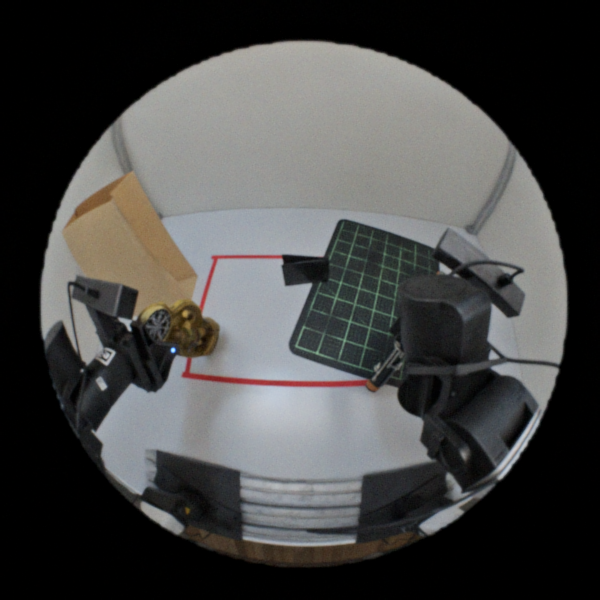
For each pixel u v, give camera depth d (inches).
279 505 12.14
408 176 22.33
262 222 26.90
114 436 13.66
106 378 6.25
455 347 4.48
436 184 22.46
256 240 25.34
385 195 25.47
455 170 19.77
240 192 25.95
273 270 23.19
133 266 13.73
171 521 5.27
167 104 12.64
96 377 5.83
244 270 23.21
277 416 16.38
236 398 16.99
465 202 23.74
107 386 6.16
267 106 15.77
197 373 17.87
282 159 21.83
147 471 12.59
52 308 10.02
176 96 12.02
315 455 14.84
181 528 5.47
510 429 2.92
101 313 6.32
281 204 27.89
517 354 17.98
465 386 4.83
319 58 10.02
